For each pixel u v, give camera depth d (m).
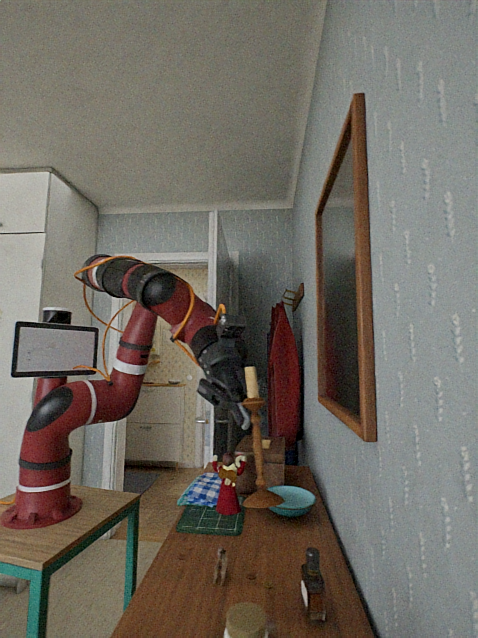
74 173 2.187
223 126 1.724
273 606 0.610
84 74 1.415
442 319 0.363
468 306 0.316
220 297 1.821
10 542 0.823
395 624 0.495
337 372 0.850
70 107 1.604
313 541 0.828
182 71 1.394
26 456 0.930
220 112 1.625
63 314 1.097
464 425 0.322
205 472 1.311
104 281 0.792
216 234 1.649
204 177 2.217
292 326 2.442
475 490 0.305
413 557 0.434
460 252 0.329
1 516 0.934
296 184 2.181
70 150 1.942
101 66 1.374
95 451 2.476
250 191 2.398
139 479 3.536
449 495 0.349
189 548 0.788
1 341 1.995
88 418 0.974
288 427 1.658
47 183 2.089
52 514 0.938
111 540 2.377
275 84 1.455
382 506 0.551
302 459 1.802
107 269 0.785
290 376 1.713
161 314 0.670
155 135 1.801
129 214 2.671
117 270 0.740
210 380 0.562
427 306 0.397
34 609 0.734
